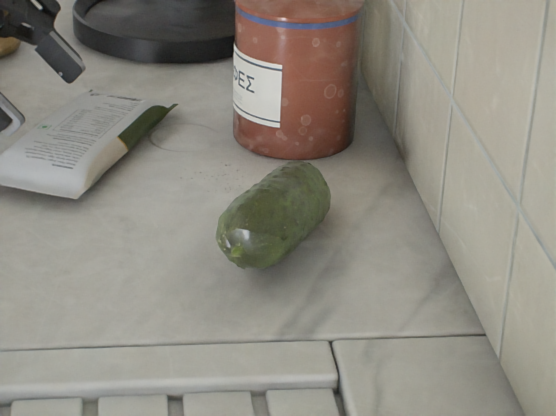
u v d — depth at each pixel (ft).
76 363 2.386
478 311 2.565
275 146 3.192
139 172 3.118
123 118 3.200
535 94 2.190
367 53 3.655
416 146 3.071
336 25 3.069
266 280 2.678
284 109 3.142
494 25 2.420
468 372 2.403
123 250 2.772
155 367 2.382
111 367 2.378
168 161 3.179
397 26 3.256
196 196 3.013
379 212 2.972
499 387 2.364
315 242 2.833
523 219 2.267
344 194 3.049
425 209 2.994
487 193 2.485
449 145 2.763
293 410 2.317
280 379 2.371
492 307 2.468
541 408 2.195
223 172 3.134
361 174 3.150
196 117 3.430
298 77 3.102
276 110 3.147
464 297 2.645
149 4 4.085
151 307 2.568
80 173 2.957
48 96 3.522
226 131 3.355
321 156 3.213
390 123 3.361
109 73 3.690
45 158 2.995
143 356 2.413
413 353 2.453
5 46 3.752
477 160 2.549
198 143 3.281
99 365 2.382
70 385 2.329
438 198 2.868
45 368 2.369
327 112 3.164
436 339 2.500
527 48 2.229
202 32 3.870
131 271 2.693
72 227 2.857
